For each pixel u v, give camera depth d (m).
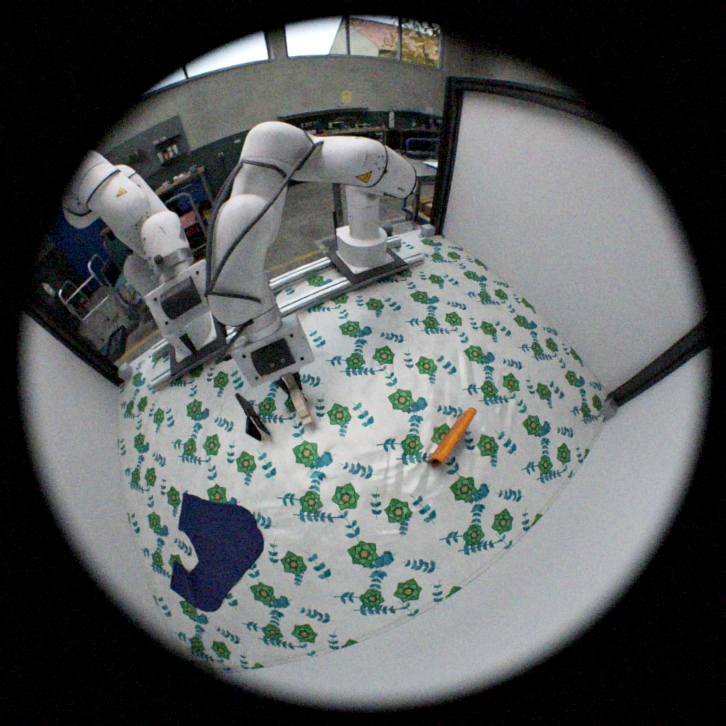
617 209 0.237
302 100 2.374
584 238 0.352
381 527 0.351
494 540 0.319
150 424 0.442
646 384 0.295
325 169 0.270
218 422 0.452
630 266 0.272
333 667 0.166
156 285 0.349
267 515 0.360
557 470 0.371
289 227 2.431
